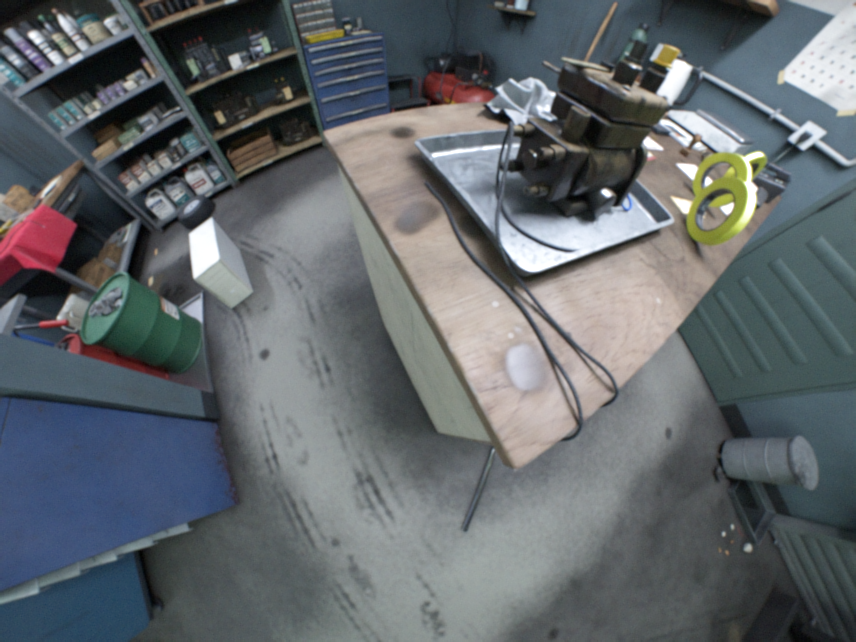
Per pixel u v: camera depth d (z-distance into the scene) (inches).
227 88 49.85
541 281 9.77
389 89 76.98
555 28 35.72
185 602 25.80
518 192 11.86
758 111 16.65
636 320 9.13
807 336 20.44
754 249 25.62
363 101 66.29
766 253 23.79
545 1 32.54
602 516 34.39
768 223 21.93
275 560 31.96
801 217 17.32
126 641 16.29
